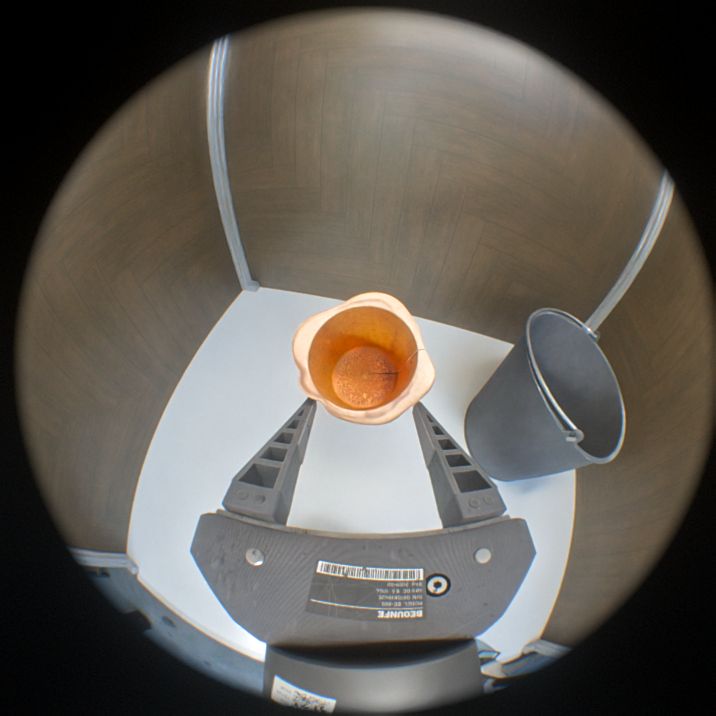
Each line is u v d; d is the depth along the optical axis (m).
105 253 0.157
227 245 0.519
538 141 0.179
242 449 0.400
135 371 0.306
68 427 0.105
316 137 0.291
